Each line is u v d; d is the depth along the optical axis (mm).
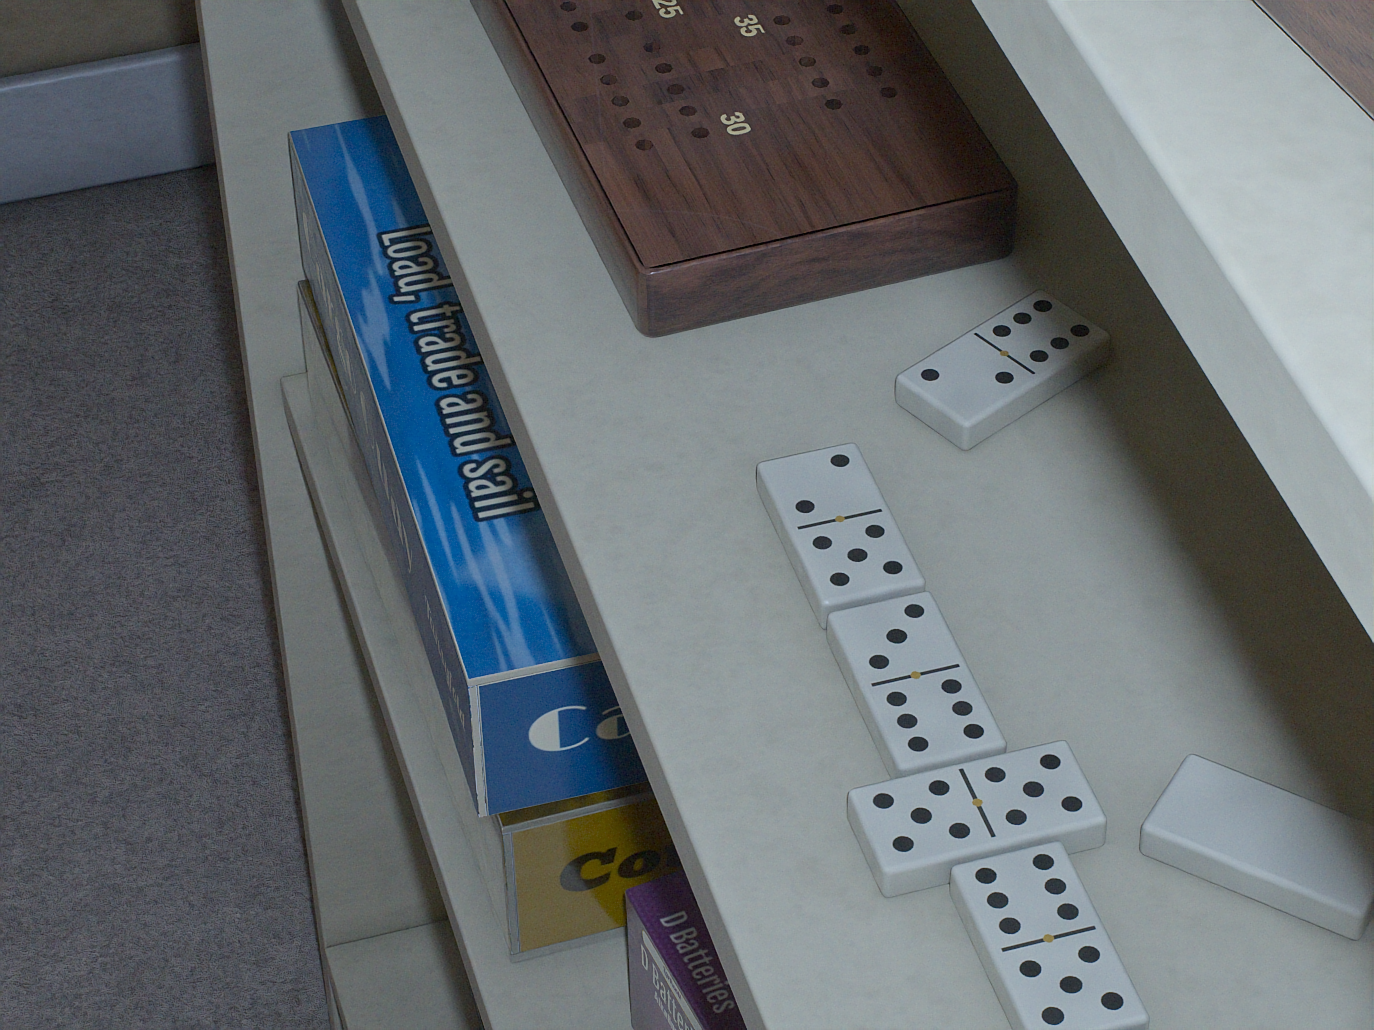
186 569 1951
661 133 881
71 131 2170
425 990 1616
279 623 1499
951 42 945
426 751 1247
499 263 878
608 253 867
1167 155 384
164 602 1932
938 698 752
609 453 825
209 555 1959
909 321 860
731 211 857
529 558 1120
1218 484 815
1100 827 727
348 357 1236
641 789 1138
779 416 834
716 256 845
